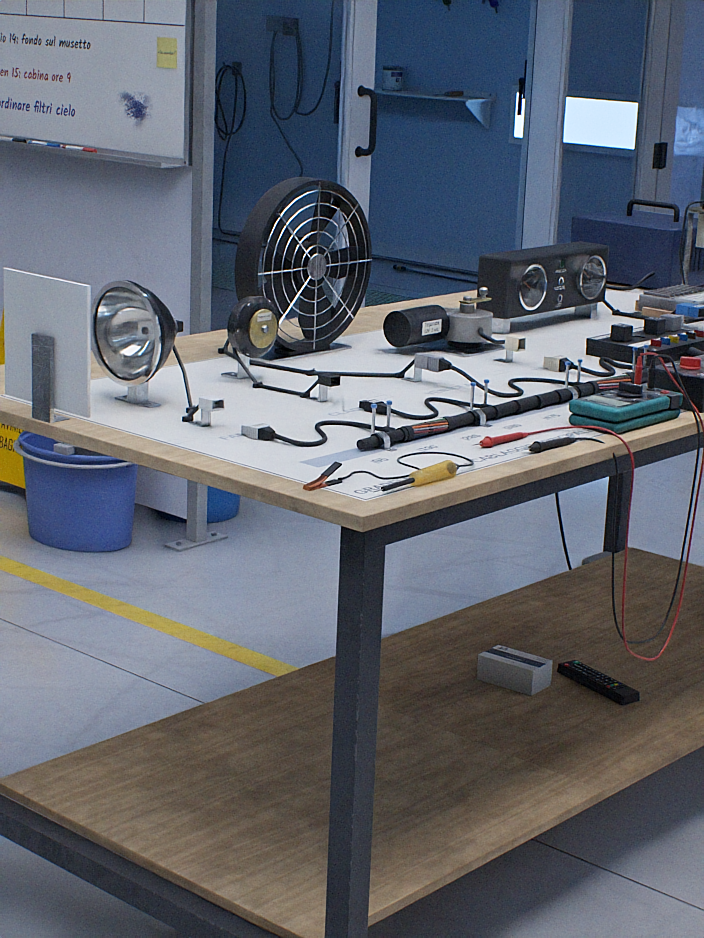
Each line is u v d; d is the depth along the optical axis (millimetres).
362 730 2217
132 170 4682
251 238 2836
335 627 4191
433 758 2976
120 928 2828
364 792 2247
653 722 3162
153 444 2366
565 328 3307
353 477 2246
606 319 3416
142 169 4656
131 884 2570
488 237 9494
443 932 2855
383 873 2583
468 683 3305
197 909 2498
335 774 2247
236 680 3849
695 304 3359
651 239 3743
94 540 4652
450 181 9599
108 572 4512
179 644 4044
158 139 4579
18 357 2489
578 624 3638
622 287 3752
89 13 4673
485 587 4516
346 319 3028
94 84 4707
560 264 3284
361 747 2223
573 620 3661
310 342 2993
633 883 3038
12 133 4971
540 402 2647
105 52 4657
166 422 2485
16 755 3436
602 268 3386
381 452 2372
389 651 3448
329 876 2287
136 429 2440
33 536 4750
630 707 3224
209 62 4438
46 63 4823
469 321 3034
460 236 9619
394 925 2871
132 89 4612
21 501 5087
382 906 2491
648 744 3068
